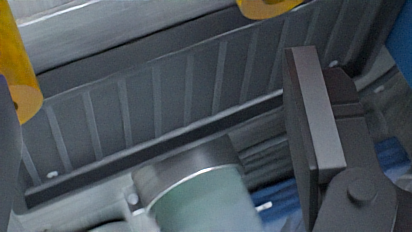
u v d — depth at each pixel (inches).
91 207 33.18
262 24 23.50
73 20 20.38
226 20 23.17
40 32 20.15
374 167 5.48
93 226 36.23
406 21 27.86
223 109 29.90
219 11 23.36
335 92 6.12
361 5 27.51
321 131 5.56
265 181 36.97
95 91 23.81
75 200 31.61
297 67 6.13
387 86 37.85
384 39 29.37
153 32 22.85
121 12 21.12
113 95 24.60
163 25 22.77
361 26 29.01
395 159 38.27
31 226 31.83
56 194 27.90
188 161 30.45
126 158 28.84
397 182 46.63
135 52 22.32
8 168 6.22
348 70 31.67
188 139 29.47
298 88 5.94
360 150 5.62
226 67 26.73
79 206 32.41
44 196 27.82
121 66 22.05
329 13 26.84
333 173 5.33
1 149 6.06
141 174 31.12
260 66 28.01
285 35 26.57
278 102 30.63
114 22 21.39
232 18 23.22
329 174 5.33
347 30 28.87
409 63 28.73
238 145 35.12
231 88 28.51
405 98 41.92
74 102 23.79
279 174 37.10
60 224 33.21
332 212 4.93
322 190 5.33
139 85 24.84
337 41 29.34
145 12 21.69
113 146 28.06
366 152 5.60
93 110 24.85
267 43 26.60
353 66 31.78
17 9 19.26
